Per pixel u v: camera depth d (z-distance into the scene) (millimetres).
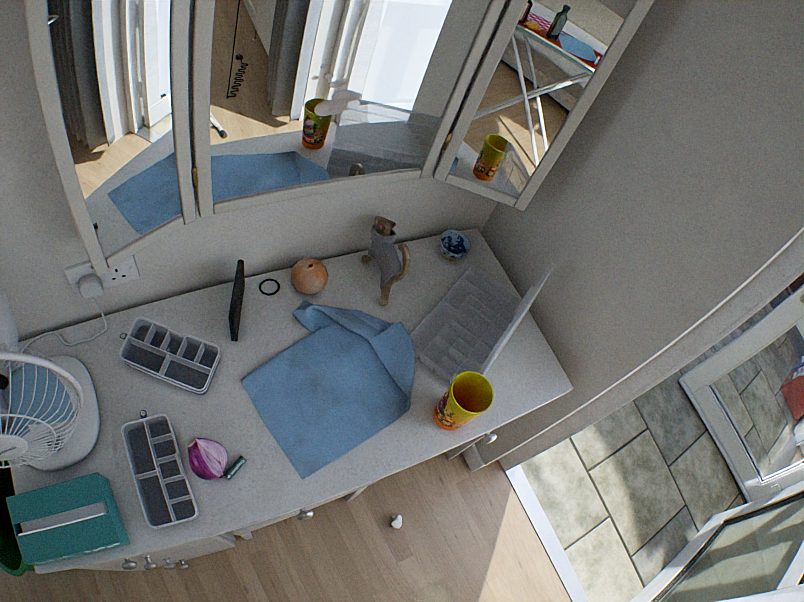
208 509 685
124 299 821
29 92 373
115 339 784
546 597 1422
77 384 482
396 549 1411
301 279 909
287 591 1236
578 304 1017
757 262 601
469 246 1112
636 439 1899
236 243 864
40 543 485
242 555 1258
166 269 819
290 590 1240
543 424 1228
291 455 781
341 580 1305
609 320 944
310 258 936
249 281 942
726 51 524
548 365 1039
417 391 919
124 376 755
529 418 1279
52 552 488
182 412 760
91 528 542
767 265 667
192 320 859
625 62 716
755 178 564
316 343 894
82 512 564
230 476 718
